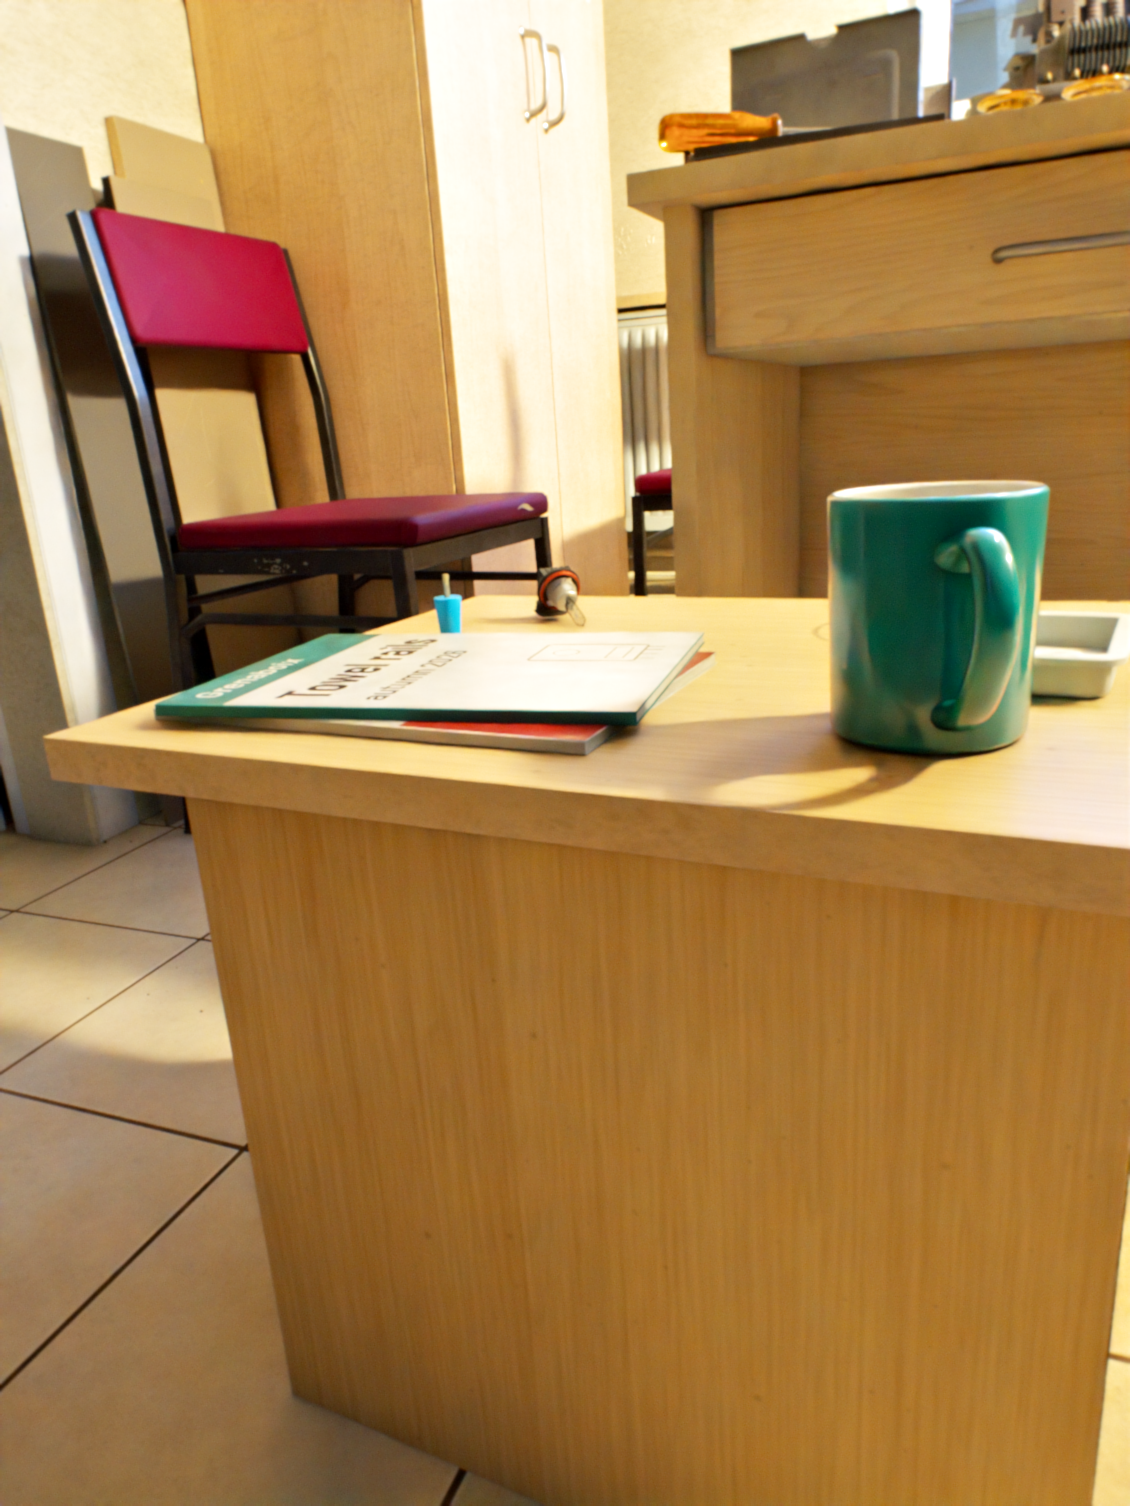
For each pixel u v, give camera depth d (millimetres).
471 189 1676
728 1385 476
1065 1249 384
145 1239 769
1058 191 816
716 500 1035
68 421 1486
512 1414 549
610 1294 492
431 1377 570
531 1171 492
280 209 1687
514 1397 544
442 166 1588
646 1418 506
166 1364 662
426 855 464
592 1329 504
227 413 1702
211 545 1410
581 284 2123
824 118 1175
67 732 516
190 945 1225
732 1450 487
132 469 1554
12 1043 1040
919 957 376
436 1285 546
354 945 500
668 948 422
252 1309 700
